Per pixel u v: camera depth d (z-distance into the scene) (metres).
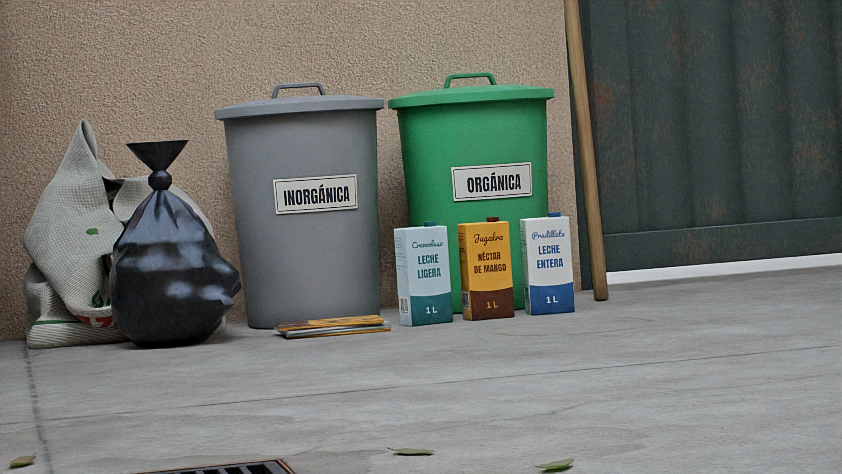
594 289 4.061
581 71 4.093
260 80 4.180
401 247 3.768
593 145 4.494
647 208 4.531
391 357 3.213
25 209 4.074
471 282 3.784
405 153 4.028
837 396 2.395
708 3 4.539
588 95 4.489
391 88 4.247
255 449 2.280
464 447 2.190
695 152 4.554
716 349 3.008
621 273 4.852
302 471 2.098
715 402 2.417
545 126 4.036
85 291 3.746
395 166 4.255
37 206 3.866
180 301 3.581
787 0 4.595
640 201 4.526
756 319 3.441
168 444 2.368
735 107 4.569
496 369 2.938
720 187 4.560
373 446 2.243
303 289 3.863
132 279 3.600
